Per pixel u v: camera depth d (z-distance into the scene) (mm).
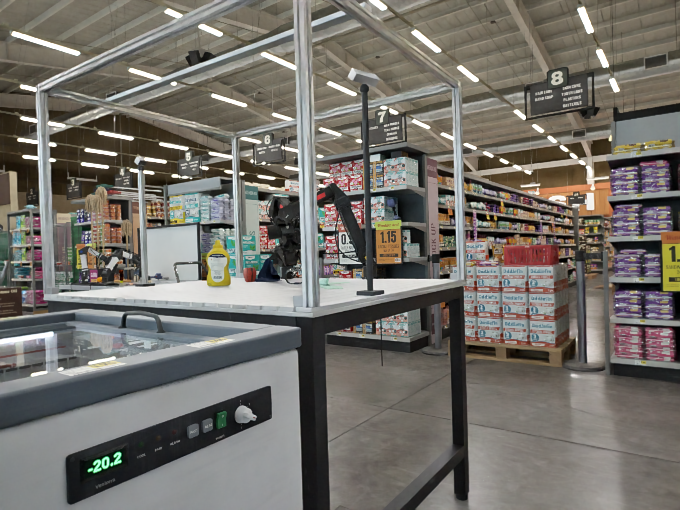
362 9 1305
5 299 2662
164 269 6531
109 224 7933
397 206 5042
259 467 865
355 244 2103
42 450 575
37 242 9535
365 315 1306
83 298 1662
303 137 1108
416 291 1558
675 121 3753
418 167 5061
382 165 4814
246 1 1214
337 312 1181
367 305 1297
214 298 1420
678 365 3405
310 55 1109
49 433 581
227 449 806
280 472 909
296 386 951
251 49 1562
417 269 5100
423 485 1592
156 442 691
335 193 2067
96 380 625
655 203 3860
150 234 6700
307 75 1098
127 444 654
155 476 696
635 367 3588
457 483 1922
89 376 619
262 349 871
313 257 1104
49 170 1825
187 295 1560
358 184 4998
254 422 849
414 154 4999
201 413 756
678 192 3402
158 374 698
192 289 1836
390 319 4779
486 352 4593
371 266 1380
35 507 567
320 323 1137
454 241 5749
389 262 4725
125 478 652
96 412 628
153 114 2201
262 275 2251
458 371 1907
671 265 3399
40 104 1803
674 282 3392
